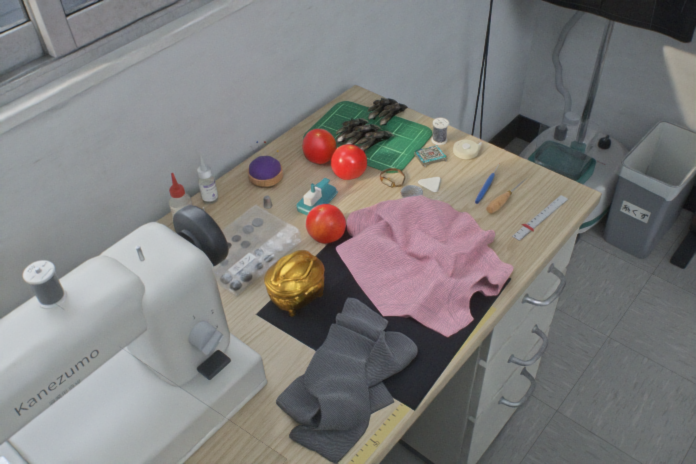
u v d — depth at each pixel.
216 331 0.877
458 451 1.569
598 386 1.889
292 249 1.235
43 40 1.059
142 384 0.949
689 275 2.163
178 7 1.185
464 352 1.068
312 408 0.996
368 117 1.491
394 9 1.664
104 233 1.260
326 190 1.324
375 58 1.694
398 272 1.177
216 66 1.291
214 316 0.904
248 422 0.992
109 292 0.790
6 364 0.722
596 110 2.394
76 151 1.132
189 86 1.261
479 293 1.150
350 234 1.246
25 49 1.044
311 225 1.211
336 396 0.983
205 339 0.871
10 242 1.112
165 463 0.903
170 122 1.264
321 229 1.203
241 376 0.958
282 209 1.311
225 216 1.301
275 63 1.416
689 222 2.330
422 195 1.310
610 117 2.373
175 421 0.907
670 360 1.942
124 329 0.801
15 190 1.076
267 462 0.948
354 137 1.433
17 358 0.728
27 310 0.772
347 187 1.351
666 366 1.929
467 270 1.181
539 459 1.744
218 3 1.230
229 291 1.169
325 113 1.529
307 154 1.376
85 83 1.074
